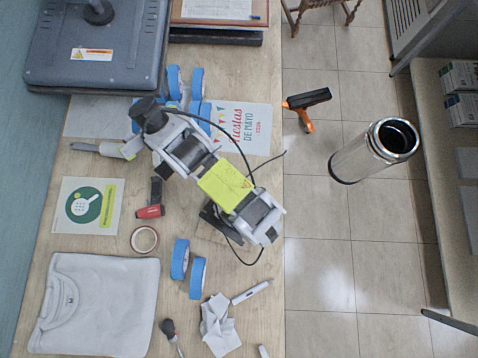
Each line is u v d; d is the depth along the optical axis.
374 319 1.459
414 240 1.573
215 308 0.699
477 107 1.490
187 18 0.840
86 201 0.808
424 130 1.565
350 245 1.561
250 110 0.895
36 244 0.774
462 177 1.465
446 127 1.572
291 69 1.875
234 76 0.931
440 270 1.530
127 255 0.769
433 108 1.604
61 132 0.867
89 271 0.727
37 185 0.779
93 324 0.702
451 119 1.554
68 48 0.689
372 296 1.489
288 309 1.467
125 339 0.666
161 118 0.413
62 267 0.732
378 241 1.569
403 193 1.648
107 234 0.783
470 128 1.549
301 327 1.444
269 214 0.403
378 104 1.810
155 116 0.394
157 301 0.737
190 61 0.945
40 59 0.680
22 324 0.719
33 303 0.732
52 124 0.833
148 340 0.690
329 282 1.506
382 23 1.991
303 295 1.487
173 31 0.917
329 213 1.610
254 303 0.739
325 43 1.937
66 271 0.735
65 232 0.783
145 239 0.781
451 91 1.566
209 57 0.950
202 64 0.942
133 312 0.701
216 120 0.883
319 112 1.789
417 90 1.636
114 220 0.794
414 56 1.648
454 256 1.378
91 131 0.869
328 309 1.469
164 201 0.811
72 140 0.860
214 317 0.686
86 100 0.898
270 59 0.951
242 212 0.387
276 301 0.741
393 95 1.830
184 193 0.819
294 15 2.001
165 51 0.738
